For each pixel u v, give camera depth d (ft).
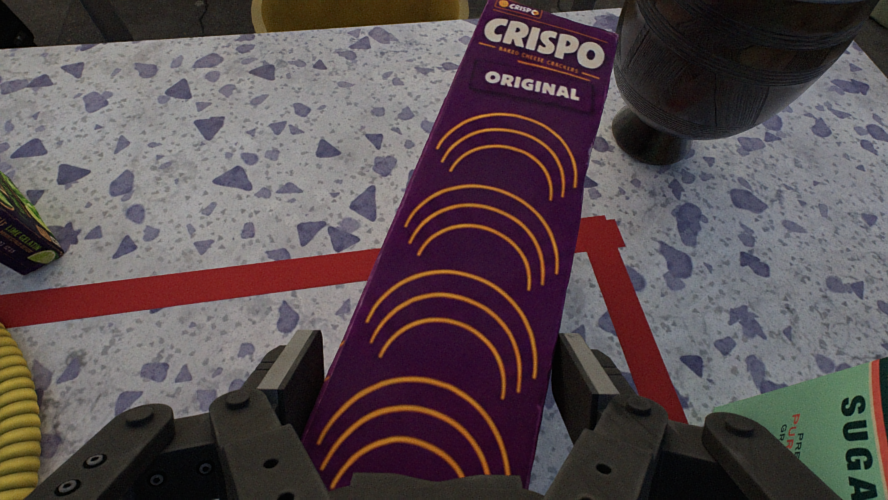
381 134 1.261
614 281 1.084
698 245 1.143
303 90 1.324
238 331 0.987
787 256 1.140
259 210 1.130
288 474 0.256
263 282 1.041
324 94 1.320
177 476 0.328
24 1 5.218
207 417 0.359
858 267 1.135
